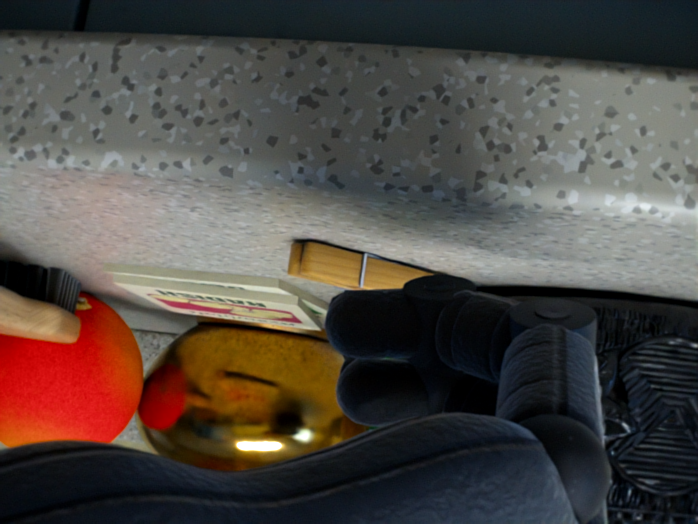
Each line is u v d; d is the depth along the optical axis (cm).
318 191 24.4
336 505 12.3
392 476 12.8
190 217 30.1
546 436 14.5
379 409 21.6
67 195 29.1
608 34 25.3
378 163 23.5
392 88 23.8
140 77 25.0
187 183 25.3
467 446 13.5
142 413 60.1
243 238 32.7
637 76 22.8
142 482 11.4
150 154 24.6
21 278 49.5
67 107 25.2
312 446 57.9
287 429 57.1
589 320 18.6
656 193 22.3
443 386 21.4
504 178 23.0
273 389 57.5
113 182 26.4
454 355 19.9
